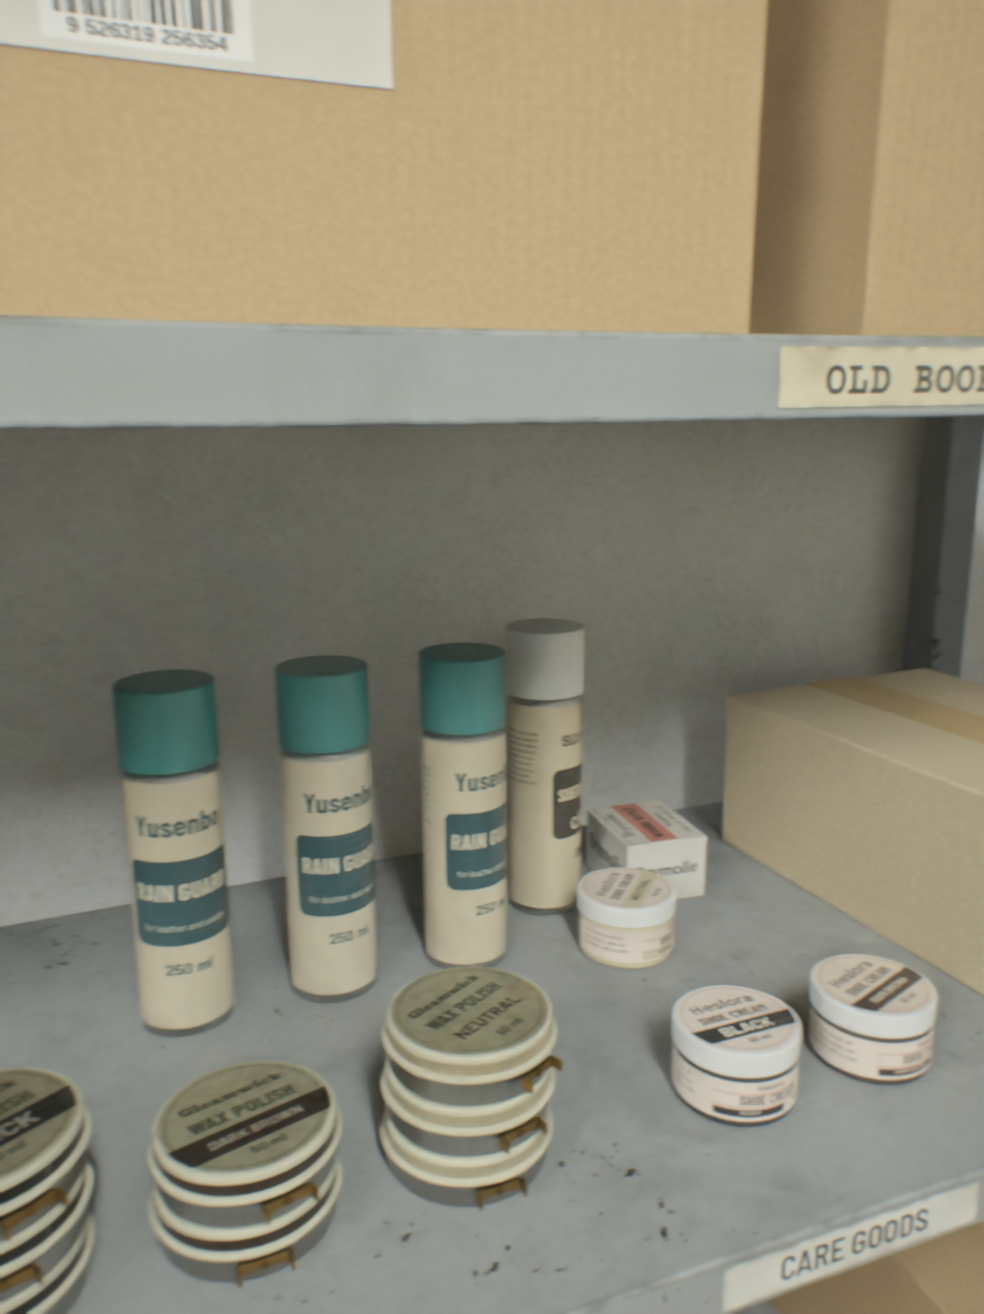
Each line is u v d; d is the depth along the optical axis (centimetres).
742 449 88.2
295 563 75.9
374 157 33.1
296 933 61.6
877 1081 54.2
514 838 72.0
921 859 65.5
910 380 37.9
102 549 70.8
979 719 74.8
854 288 41.0
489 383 32.0
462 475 79.3
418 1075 45.2
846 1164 48.8
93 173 30.5
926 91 39.7
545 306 36.1
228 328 28.9
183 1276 42.9
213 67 31.0
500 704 62.4
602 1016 60.4
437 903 64.6
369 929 62.4
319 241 33.1
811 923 71.0
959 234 41.7
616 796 90.6
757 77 37.2
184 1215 42.3
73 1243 41.2
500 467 80.4
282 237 32.6
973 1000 62.0
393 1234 44.9
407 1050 45.7
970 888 62.3
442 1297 41.8
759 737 78.6
